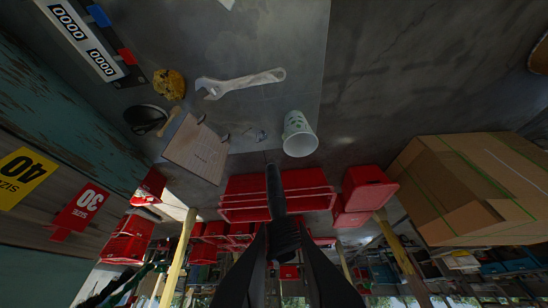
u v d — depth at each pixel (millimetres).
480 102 1270
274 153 1721
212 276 6513
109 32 283
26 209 242
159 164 1863
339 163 1851
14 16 270
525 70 1091
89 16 254
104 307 3272
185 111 409
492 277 3344
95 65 286
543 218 961
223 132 461
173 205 2701
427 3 841
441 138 1480
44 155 307
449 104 1283
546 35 930
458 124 1433
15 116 279
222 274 6627
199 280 6090
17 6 261
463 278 4050
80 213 300
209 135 432
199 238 3284
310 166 1894
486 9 859
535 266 2689
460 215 1189
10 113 274
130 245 2419
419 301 1627
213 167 402
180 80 337
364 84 1162
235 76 344
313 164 1865
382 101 1263
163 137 476
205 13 267
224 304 86
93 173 383
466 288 4417
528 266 2769
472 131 1493
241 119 428
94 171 386
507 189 1104
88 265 354
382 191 1676
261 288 124
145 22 276
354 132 1502
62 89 345
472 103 1277
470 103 1277
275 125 443
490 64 1062
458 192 1199
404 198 1695
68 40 255
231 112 411
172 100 377
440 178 1320
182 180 2120
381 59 1039
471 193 1123
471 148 1367
